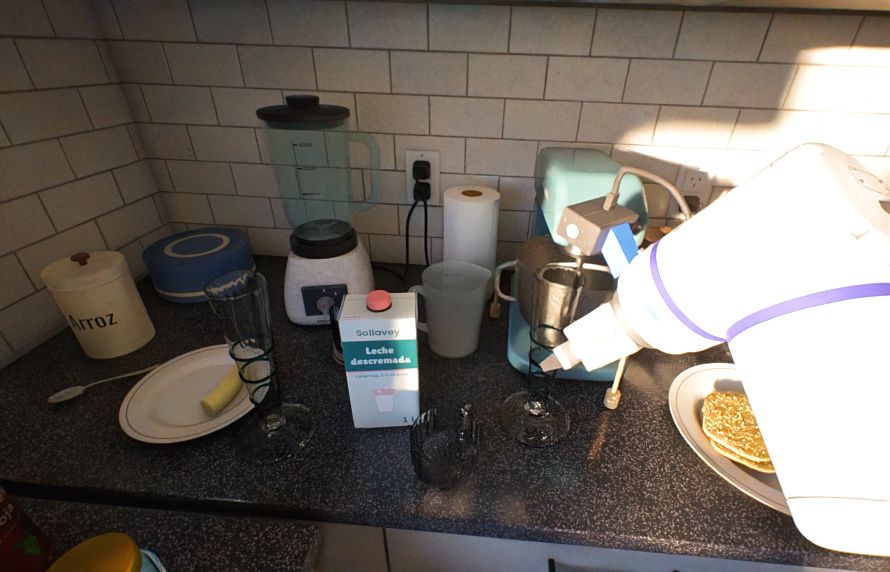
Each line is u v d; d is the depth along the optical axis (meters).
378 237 0.973
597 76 0.770
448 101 0.811
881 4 0.613
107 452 0.522
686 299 0.304
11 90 0.651
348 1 0.740
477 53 0.767
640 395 0.638
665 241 0.331
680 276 0.304
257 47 0.788
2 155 0.644
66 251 0.752
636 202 0.524
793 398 0.223
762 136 0.801
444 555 0.540
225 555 0.421
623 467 0.526
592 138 0.827
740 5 0.679
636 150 0.831
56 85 0.717
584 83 0.778
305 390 0.626
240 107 0.846
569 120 0.813
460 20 0.742
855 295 0.219
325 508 0.468
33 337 0.705
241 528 0.445
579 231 0.388
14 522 0.362
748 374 0.255
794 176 0.241
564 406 0.614
